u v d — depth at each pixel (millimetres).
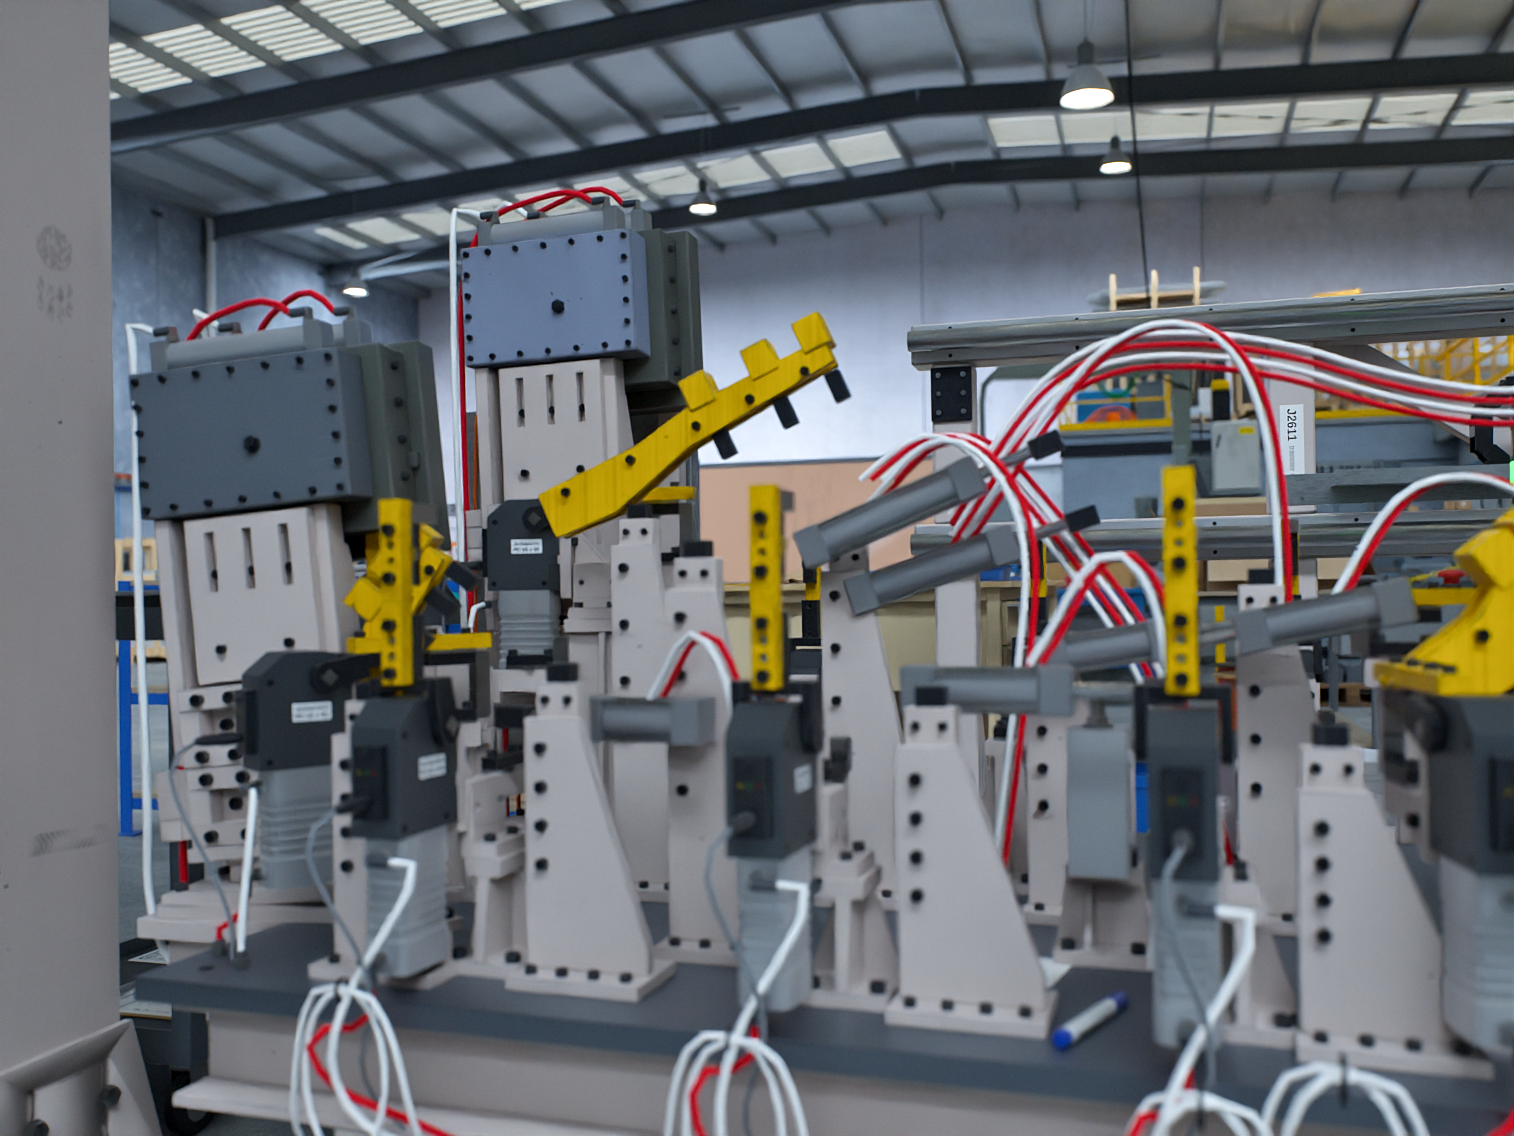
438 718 1347
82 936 1803
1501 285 2921
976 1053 1148
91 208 1839
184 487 1724
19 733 1709
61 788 1772
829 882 1290
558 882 1373
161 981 1406
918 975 1254
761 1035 1140
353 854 1428
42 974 1737
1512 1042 1034
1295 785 1540
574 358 2113
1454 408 1601
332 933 1587
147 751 1710
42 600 1748
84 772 1811
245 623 1717
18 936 1702
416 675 1354
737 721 1201
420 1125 1280
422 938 1333
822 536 1661
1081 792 1375
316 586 1710
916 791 1255
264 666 1526
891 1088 1234
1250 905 1169
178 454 1726
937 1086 1165
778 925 1190
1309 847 1146
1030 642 1537
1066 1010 1260
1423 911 1118
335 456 1694
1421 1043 1098
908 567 1693
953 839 1244
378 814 1290
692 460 2316
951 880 1244
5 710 1689
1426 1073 1084
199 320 1857
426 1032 1327
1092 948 1401
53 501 1768
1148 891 1740
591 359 2113
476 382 2145
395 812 1298
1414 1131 1027
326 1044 1429
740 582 10738
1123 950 1412
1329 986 1141
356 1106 1383
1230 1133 1140
